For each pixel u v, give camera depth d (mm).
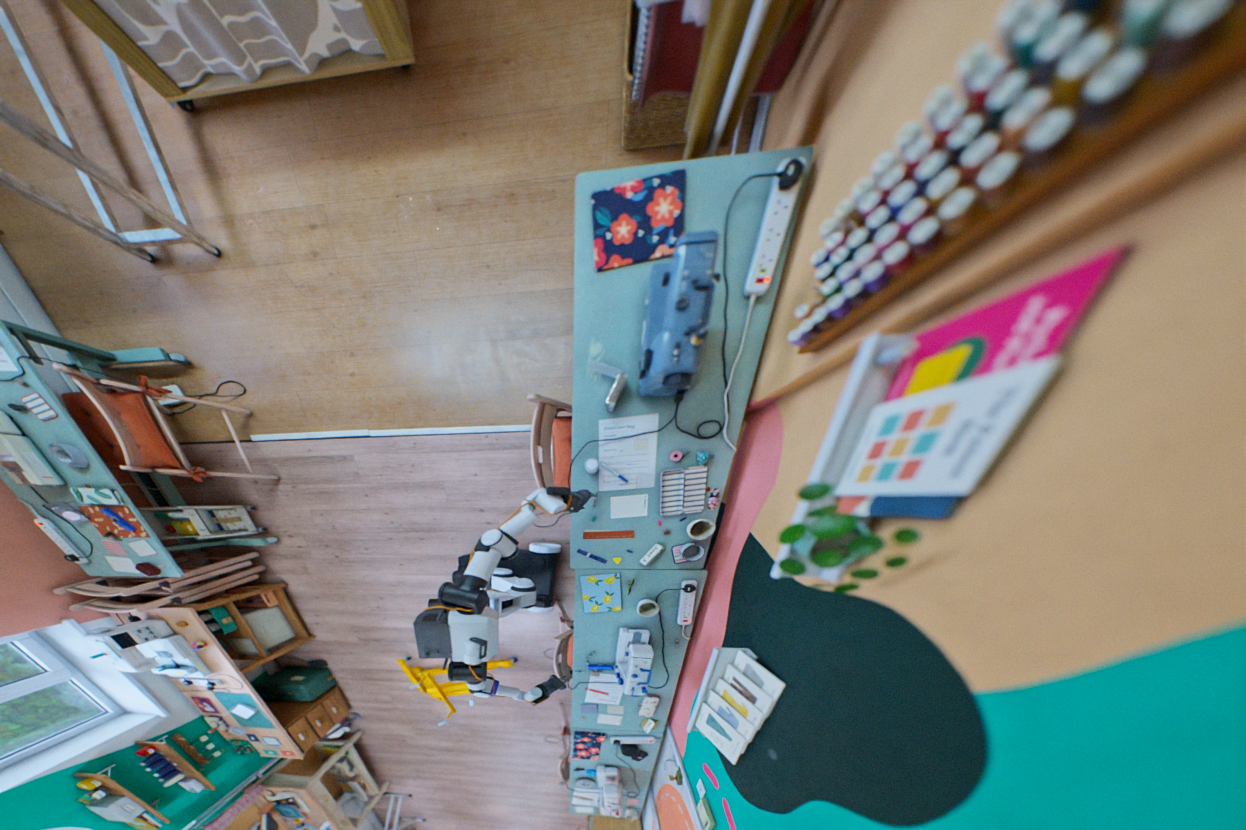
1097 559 386
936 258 501
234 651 2492
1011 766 453
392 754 3918
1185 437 332
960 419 505
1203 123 302
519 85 1225
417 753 3853
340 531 2330
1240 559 301
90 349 1664
